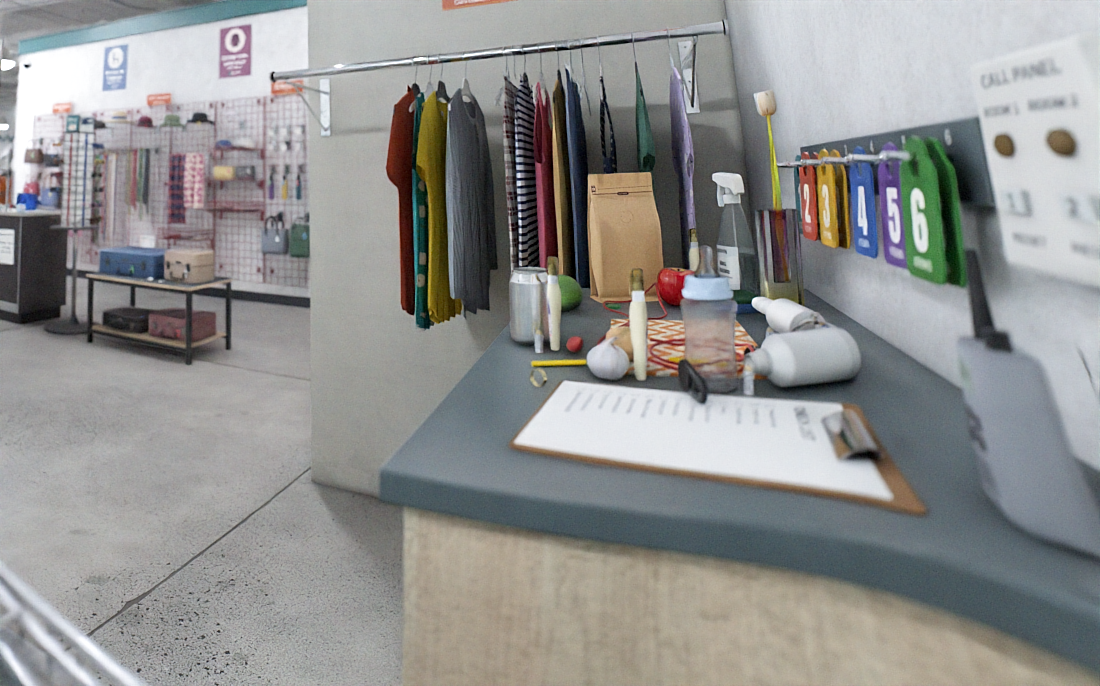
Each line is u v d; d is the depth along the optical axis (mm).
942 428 450
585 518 411
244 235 6000
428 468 496
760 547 348
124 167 6989
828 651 328
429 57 1916
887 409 498
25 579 1492
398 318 2131
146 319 4108
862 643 322
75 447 2429
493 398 663
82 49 7723
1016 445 329
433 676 449
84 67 7643
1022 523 325
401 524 1843
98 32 7576
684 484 421
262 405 3016
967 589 297
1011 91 398
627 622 389
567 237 1438
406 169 1786
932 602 302
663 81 1828
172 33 6962
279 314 5241
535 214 1643
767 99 1010
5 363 3573
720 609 361
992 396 339
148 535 1775
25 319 4655
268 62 6215
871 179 675
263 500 2029
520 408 626
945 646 306
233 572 1588
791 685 334
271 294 5726
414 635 465
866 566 318
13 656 261
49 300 4861
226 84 6439
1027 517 324
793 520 350
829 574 326
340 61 2438
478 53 1837
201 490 2098
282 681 1158
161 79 6926
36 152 7555
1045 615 285
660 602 381
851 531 330
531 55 2060
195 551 1694
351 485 2093
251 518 1902
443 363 2020
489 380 728
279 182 5904
